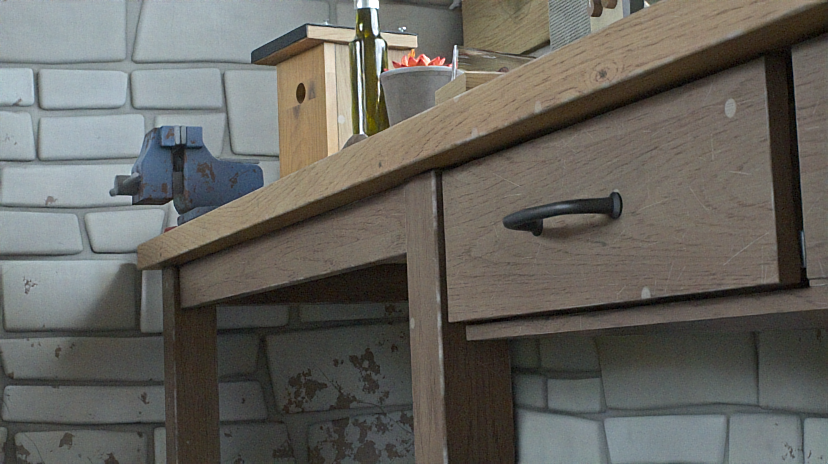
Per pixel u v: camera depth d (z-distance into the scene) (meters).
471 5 2.757
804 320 1.159
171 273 2.407
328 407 2.640
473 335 1.376
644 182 1.056
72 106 2.518
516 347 2.642
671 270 1.023
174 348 2.394
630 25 0.998
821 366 1.843
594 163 1.123
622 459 2.291
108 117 2.538
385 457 2.671
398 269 2.582
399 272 2.582
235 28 2.646
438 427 1.383
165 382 2.446
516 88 1.159
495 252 1.286
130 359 2.508
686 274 1.006
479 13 2.724
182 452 2.380
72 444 2.453
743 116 0.944
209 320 2.421
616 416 2.332
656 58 0.967
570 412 2.458
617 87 1.033
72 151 2.507
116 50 2.555
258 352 2.609
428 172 1.405
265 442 2.586
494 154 1.288
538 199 1.210
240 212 1.902
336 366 2.653
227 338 2.578
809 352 1.864
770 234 0.918
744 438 1.997
